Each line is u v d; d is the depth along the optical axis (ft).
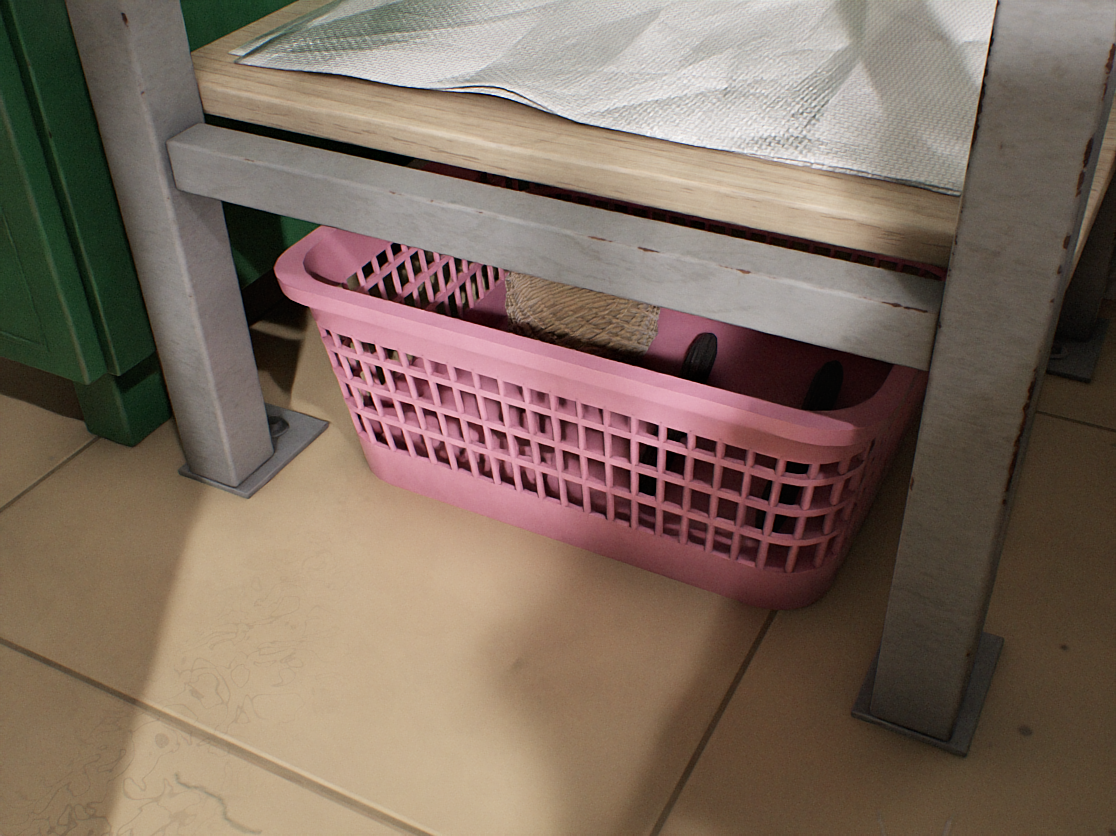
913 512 1.543
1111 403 2.383
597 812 1.675
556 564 2.068
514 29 2.023
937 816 1.655
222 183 1.840
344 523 2.167
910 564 1.590
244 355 2.149
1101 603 1.960
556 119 1.748
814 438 1.655
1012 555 2.054
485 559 2.082
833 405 2.382
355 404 2.159
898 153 1.608
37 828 1.683
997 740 1.753
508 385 2.468
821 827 1.647
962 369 1.403
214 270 2.024
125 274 2.145
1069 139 1.212
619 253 1.565
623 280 1.585
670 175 1.594
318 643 1.940
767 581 1.926
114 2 1.720
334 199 1.749
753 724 1.787
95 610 2.013
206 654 1.928
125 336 2.183
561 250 1.606
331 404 2.456
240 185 1.824
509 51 1.949
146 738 1.800
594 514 2.027
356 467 2.293
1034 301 1.319
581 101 1.774
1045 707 1.797
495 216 1.630
